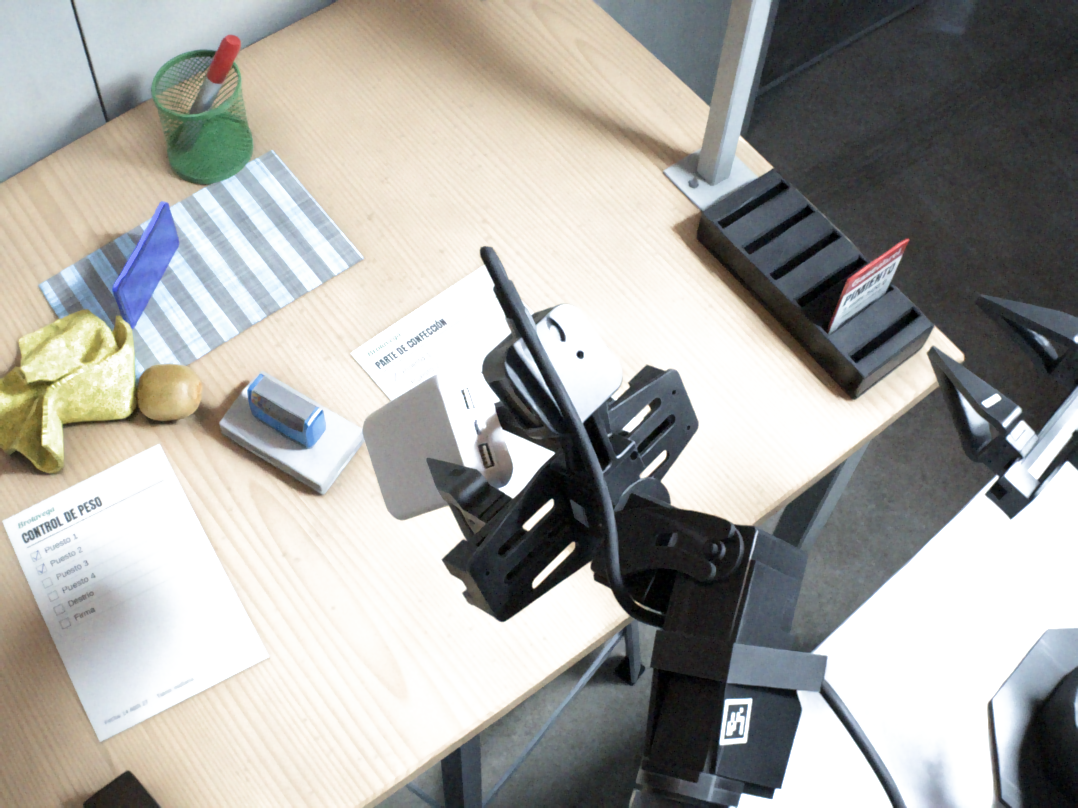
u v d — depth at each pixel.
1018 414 0.824
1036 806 1.017
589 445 0.599
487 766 1.756
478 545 0.657
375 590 1.066
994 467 0.850
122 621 1.040
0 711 0.999
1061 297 2.162
